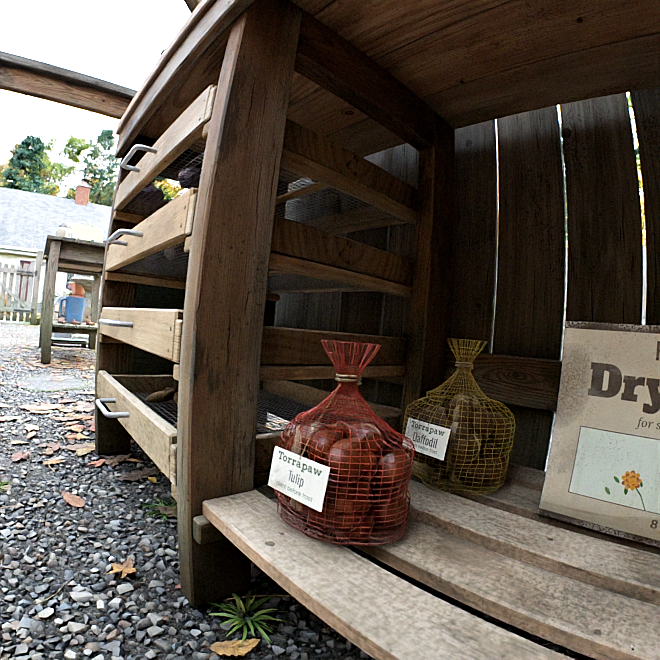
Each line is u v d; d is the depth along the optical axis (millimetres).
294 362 526
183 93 659
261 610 399
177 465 402
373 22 452
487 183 724
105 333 747
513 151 679
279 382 1069
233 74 376
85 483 661
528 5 362
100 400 624
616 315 537
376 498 356
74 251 2126
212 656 316
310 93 660
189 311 389
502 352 693
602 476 344
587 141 566
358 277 599
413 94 621
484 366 682
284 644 353
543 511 391
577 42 402
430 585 287
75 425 999
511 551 330
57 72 1009
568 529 371
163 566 464
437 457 447
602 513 338
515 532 354
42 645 266
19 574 359
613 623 194
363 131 797
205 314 385
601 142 546
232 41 388
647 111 477
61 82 1046
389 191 649
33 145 25407
